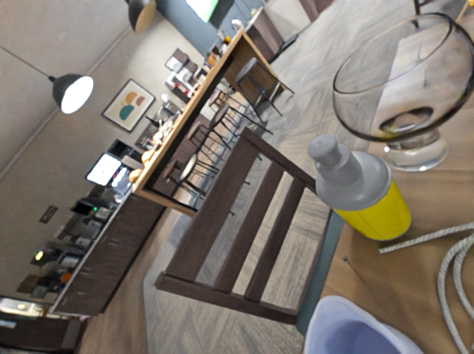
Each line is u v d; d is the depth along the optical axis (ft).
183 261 1.191
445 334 0.450
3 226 9.718
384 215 0.514
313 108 5.487
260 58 6.982
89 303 10.440
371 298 0.602
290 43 10.319
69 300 9.914
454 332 0.432
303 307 1.540
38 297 9.625
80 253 11.109
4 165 9.540
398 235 0.608
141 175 5.490
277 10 9.909
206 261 5.594
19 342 10.463
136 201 11.503
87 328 12.254
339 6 8.037
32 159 10.239
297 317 1.542
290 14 9.800
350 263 0.700
